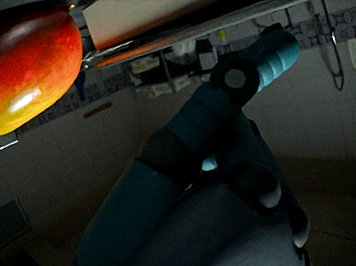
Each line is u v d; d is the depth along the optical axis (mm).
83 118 4934
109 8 253
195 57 4166
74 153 4748
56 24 236
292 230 88
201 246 76
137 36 261
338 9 2726
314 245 2749
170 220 83
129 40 282
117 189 94
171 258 76
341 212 3032
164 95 4890
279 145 3679
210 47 3933
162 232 82
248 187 83
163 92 4263
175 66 4497
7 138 465
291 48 102
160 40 220
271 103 3574
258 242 78
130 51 247
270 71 102
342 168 3177
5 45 214
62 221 4453
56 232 4362
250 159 93
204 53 3663
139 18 232
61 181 4544
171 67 4564
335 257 2567
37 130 4417
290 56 102
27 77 218
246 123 114
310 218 3125
